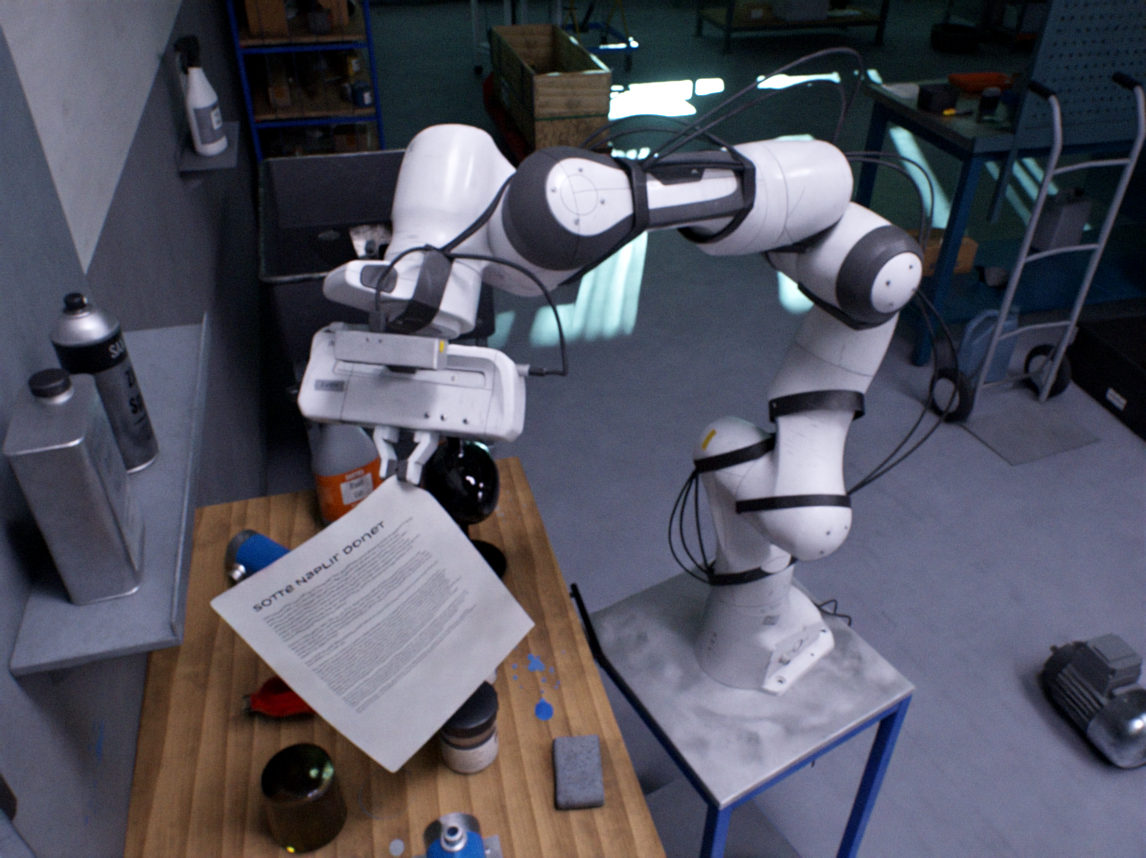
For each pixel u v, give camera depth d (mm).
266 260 2318
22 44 1125
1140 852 1960
